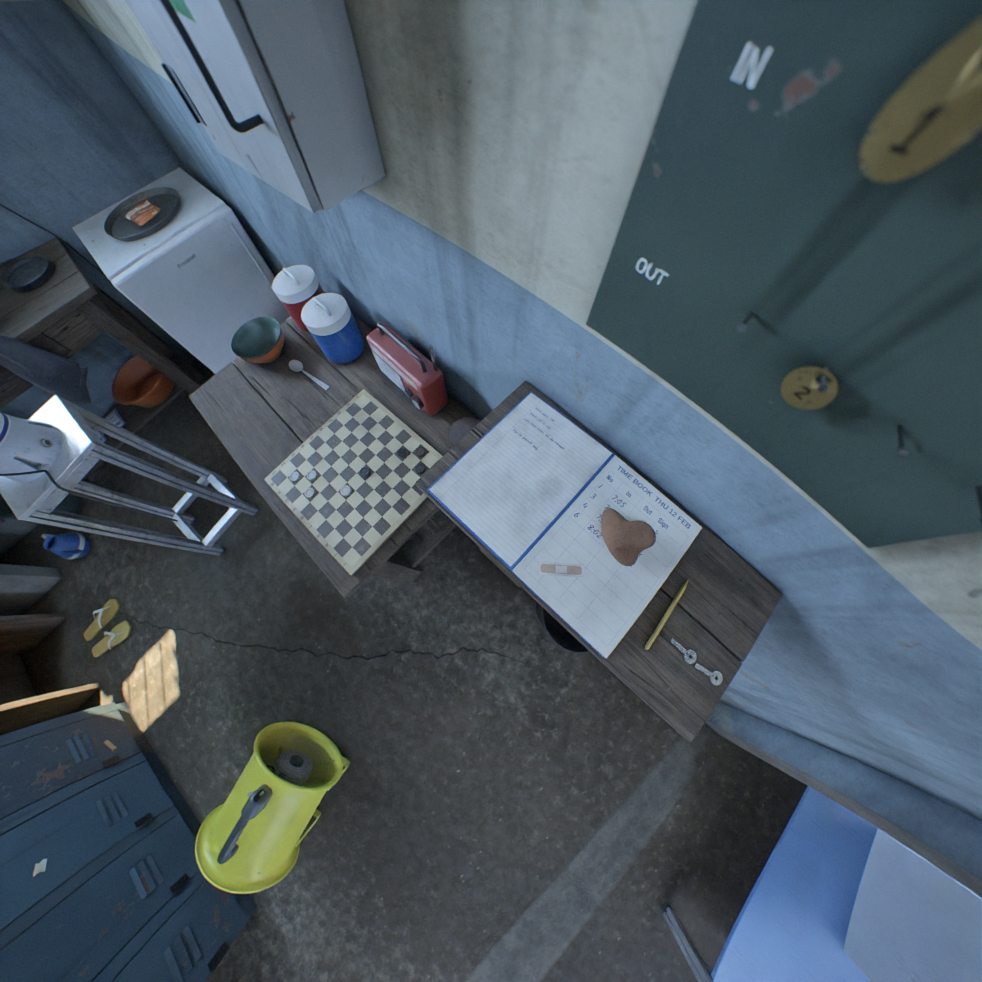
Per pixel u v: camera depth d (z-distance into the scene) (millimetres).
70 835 838
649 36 174
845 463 267
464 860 1126
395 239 562
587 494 520
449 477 539
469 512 517
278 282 868
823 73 137
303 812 932
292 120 321
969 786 448
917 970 773
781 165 169
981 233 136
